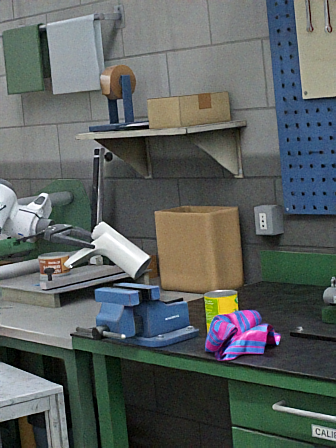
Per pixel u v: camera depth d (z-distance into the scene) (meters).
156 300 2.407
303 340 2.287
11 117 3.998
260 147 3.037
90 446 2.701
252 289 2.935
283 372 2.064
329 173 2.821
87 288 3.333
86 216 3.549
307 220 2.932
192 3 3.181
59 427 2.639
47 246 3.745
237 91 3.081
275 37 2.912
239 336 2.202
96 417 3.564
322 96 2.790
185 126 2.970
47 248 3.746
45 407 2.613
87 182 3.684
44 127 3.842
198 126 2.942
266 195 3.041
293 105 2.892
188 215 3.043
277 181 3.002
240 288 2.968
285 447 2.125
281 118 2.931
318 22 2.769
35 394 2.597
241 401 2.210
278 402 2.104
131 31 3.412
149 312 2.393
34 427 3.556
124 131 3.119
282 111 2.925
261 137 3.030
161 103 3.015
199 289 3.042
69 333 2.698
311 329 2.331
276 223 2.982
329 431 2.026
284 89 2.910
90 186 3.673
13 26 3.919
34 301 3.127
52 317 2.925
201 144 3.014
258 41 2.994
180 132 2.932
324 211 2.850
